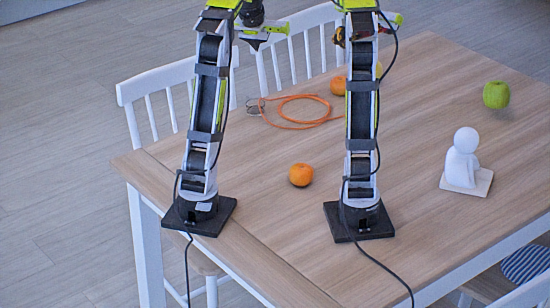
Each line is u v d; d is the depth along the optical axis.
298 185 2.340
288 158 2.459
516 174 2.390
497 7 5.025
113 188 3.657
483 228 2.205
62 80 4.386
